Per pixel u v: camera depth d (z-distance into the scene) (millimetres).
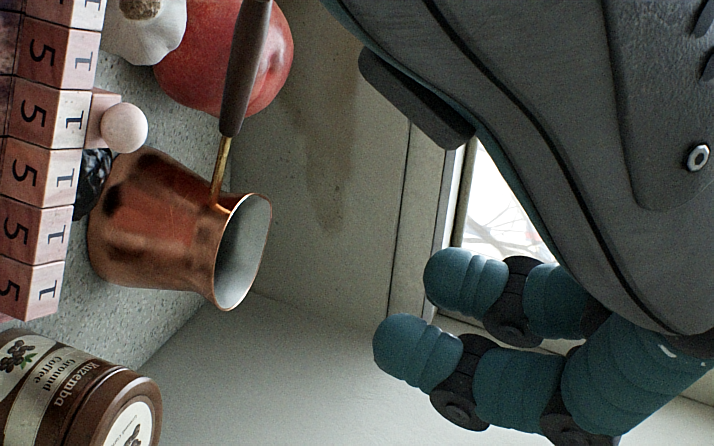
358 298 806
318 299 823
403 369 188
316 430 712
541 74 92
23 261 468
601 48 91
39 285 474
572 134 99
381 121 734
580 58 91
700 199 108
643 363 144
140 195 623
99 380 548
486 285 189
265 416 719
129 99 638
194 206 623
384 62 104
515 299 187
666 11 92
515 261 192
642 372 145
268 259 827
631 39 91
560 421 169
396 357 187
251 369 762
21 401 541
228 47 607
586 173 103
